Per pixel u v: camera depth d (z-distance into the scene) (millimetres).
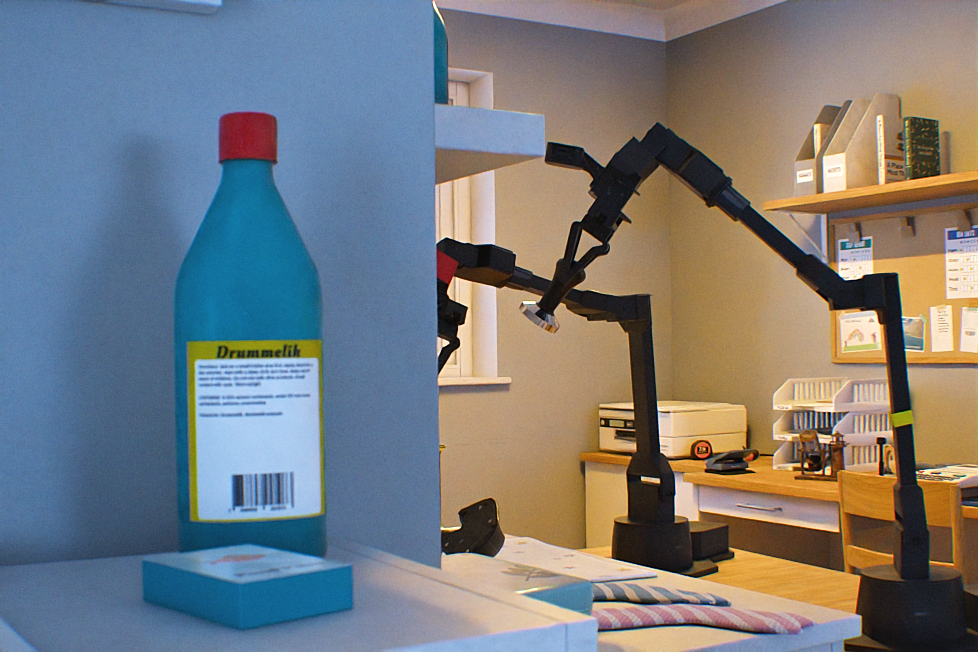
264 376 688
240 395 684
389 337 863
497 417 4312
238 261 688
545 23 4435
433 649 517
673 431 4095
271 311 691
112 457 760
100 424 757
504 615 570
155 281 776
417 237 875
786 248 1481
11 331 729
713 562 2029
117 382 763
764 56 4248
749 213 1491
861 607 1467
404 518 867
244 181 704
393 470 863
